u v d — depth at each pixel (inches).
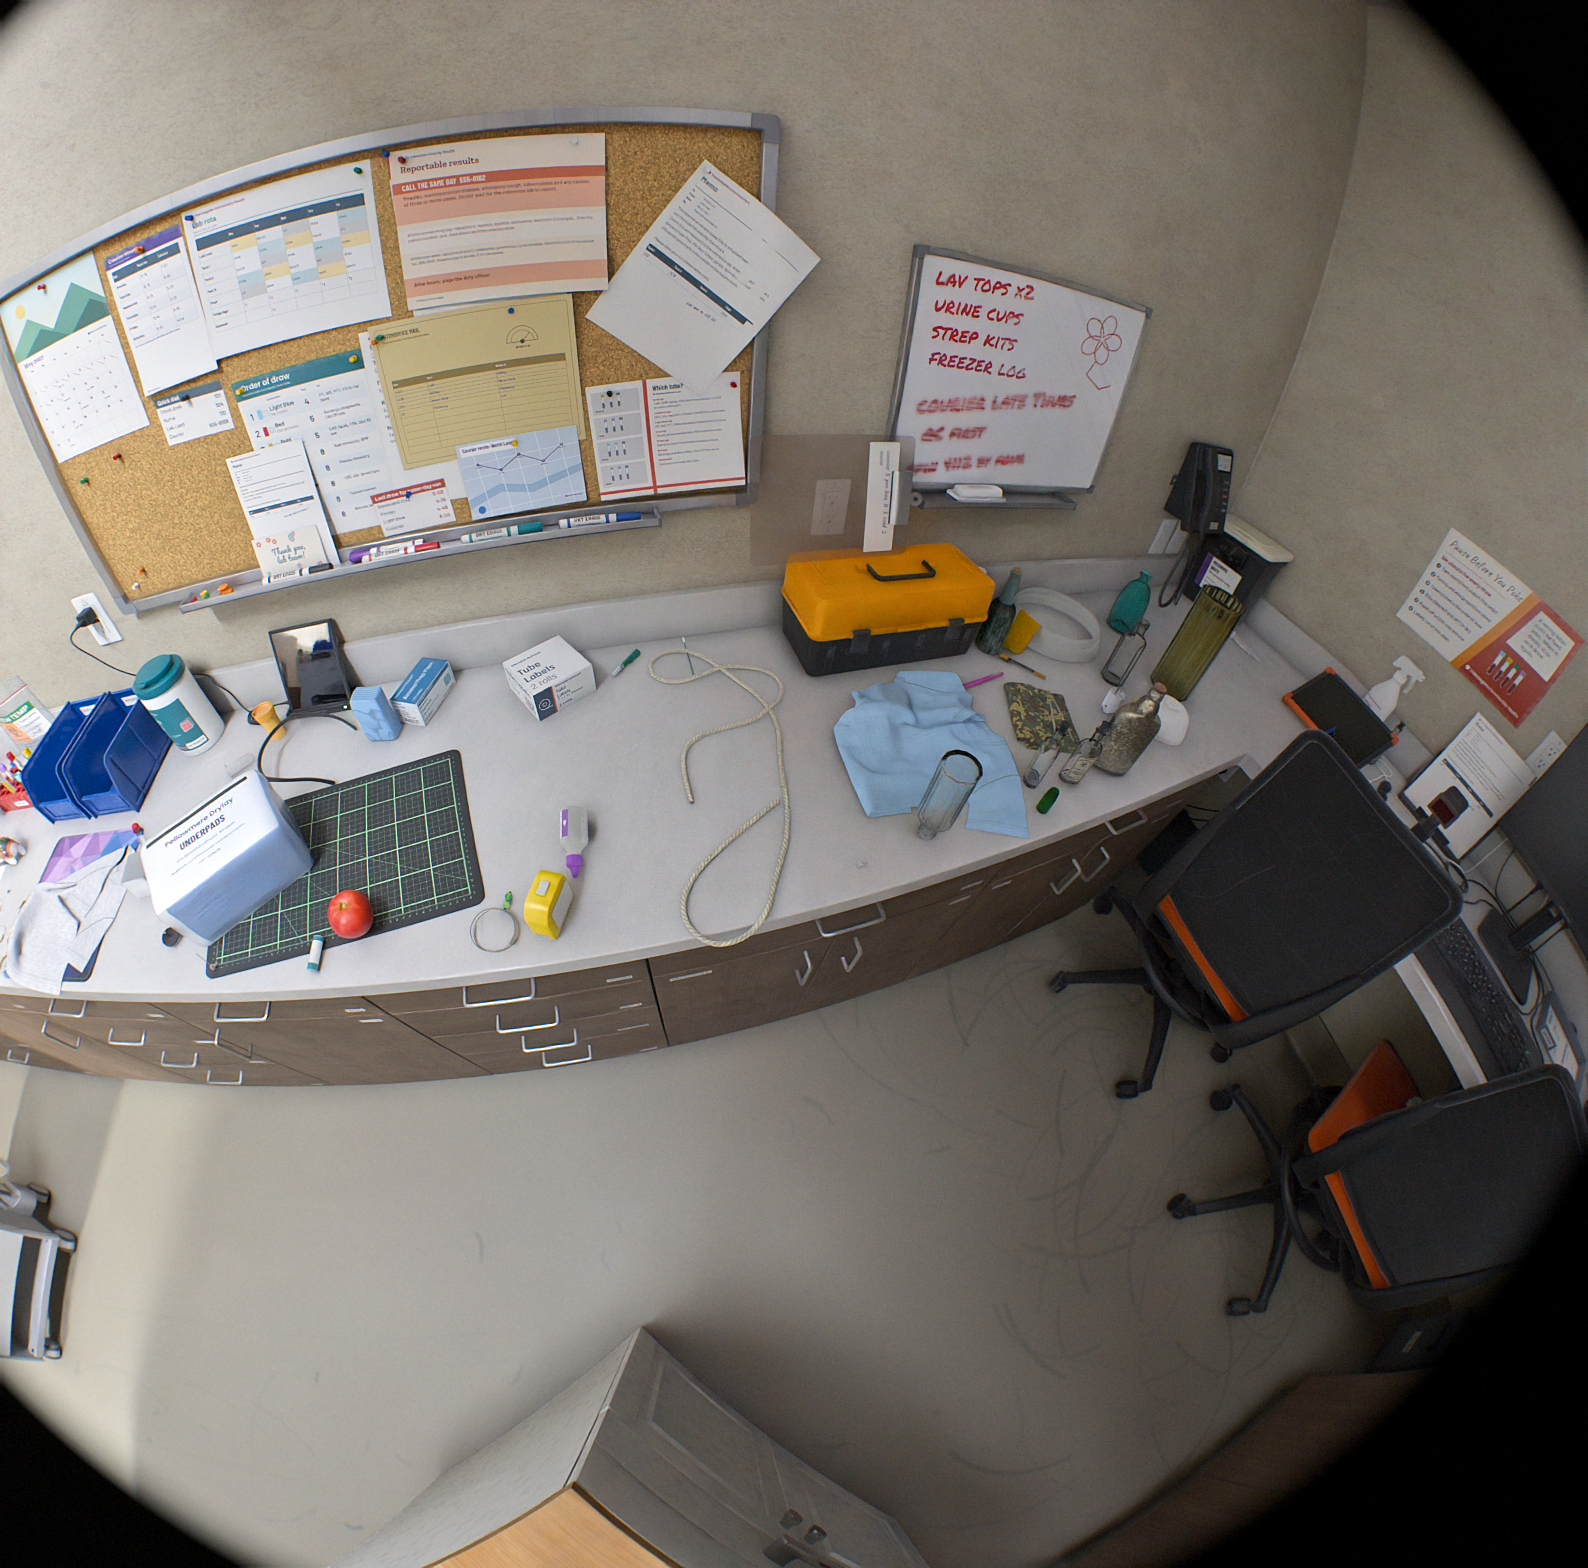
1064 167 23.43
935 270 27.62
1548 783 14.97
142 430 21.38
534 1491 9.83
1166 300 30.81
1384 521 31.53
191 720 31.01
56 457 19.51
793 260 25.52
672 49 17.20
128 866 23.26
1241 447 43.03
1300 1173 21.79
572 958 24.82
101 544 24.27
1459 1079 13.70
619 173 21.16
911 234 26.29
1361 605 35.79
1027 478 40.30
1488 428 18.49
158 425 21.66
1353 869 22.31
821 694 38.85
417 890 26.71
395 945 24.40
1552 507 14.23
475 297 23.64
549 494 32.71
